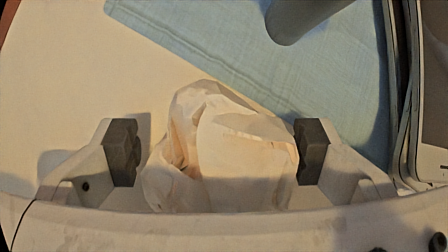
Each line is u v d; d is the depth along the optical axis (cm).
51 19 12.1
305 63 13.8
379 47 14.5
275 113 13.5
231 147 8.5
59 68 12.1
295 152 9.0
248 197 8.4
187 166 9.9
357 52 14.3
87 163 7.8
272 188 8.6
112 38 12.6
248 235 5.1
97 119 12.4
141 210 12.6
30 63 11.8
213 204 8.5
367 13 14.5
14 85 11.6
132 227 5.1
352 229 5.1
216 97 8.5
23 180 11.6
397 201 5.7
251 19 13.5
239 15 13.4
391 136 13.9
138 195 12.6
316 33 14.0
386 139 14.4
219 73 13.2
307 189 13.7
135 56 12.7
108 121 9.4
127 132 8.9
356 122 14.2
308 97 13.8
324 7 8.4
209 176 8.5
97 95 12.4
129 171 9.0
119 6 12.6
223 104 8.5
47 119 12.0
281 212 5.7
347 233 5.1
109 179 8.9
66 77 12.2
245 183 8.4
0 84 11.4
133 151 9.8
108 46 12.5
